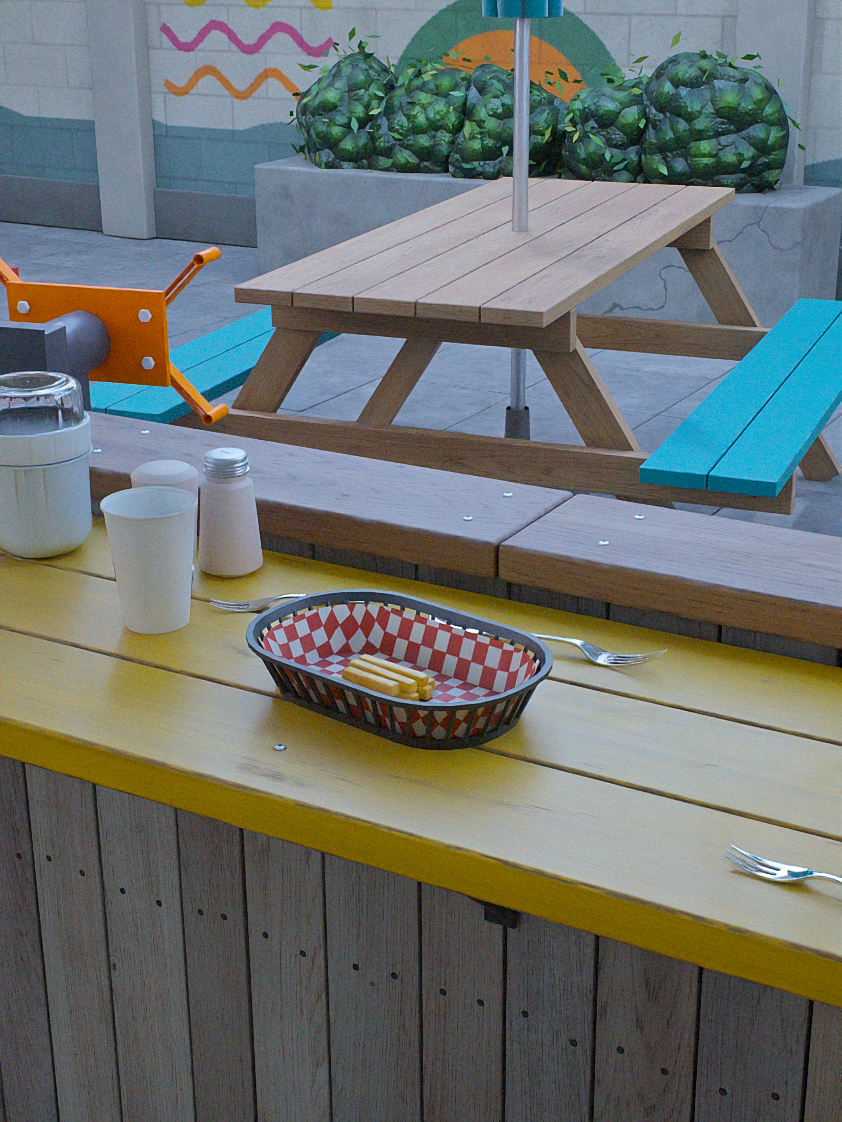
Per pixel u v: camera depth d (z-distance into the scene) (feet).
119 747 3.981
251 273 25.120
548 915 3.471
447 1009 5.486
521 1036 5.365
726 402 12.756
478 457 12.360
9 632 4.624
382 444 12.623
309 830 3.734
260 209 24.067
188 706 4.183
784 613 4.384
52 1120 6.729
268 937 5.800
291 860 5.633
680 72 20.639
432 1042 5.564
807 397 12.863
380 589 4.892
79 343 9.472
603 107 21.098
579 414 12.094
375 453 12.671
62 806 6.125
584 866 3.467
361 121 23.122
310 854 5.581
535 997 5.286
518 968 5.285
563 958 5.183
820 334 14.753
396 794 3.756
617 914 3.383
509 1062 5.424
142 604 4.565
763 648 4.514
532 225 14.229
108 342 9.754
